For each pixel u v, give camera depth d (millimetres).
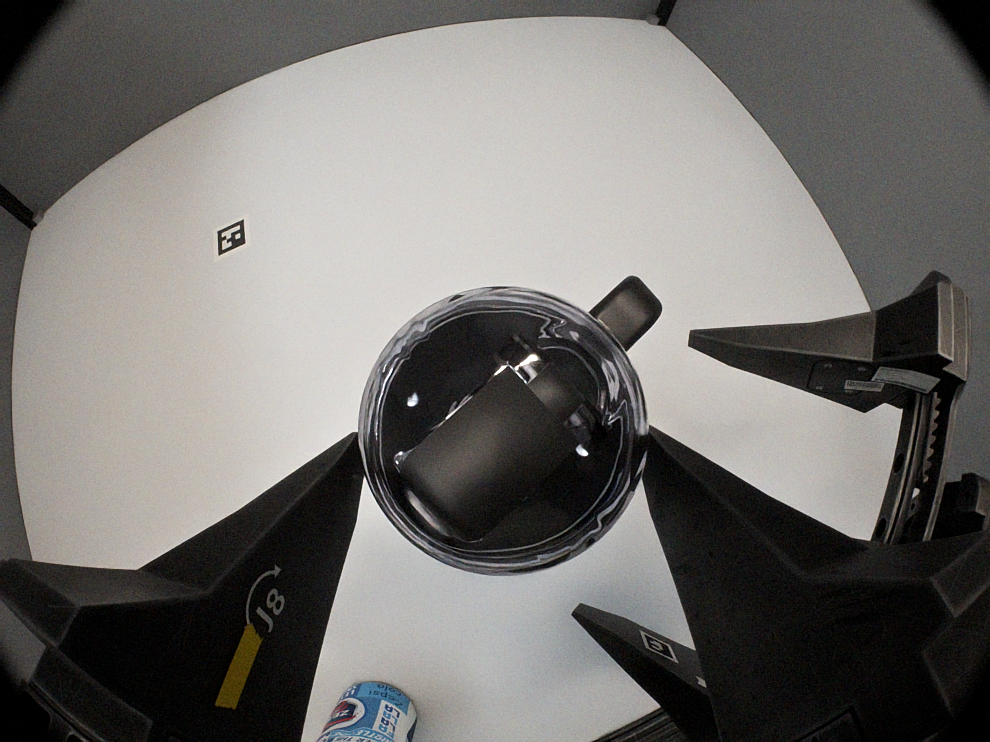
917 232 300
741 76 460
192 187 369
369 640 285
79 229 343
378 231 371
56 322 311
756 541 51
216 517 295
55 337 307
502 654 292
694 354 370
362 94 417
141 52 262
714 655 58
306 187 377
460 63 444
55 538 252
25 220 310
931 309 61
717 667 56
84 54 195
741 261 405
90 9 145
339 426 326
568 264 379
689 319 379
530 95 436
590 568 316
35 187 292
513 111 425
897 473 76
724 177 436
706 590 64
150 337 324
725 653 55
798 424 365
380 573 301
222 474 304
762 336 98
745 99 481
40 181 293
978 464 258
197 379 321
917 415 75
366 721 209
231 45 345
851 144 344
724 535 59
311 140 394
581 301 371
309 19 370
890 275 369
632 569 318
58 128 253
